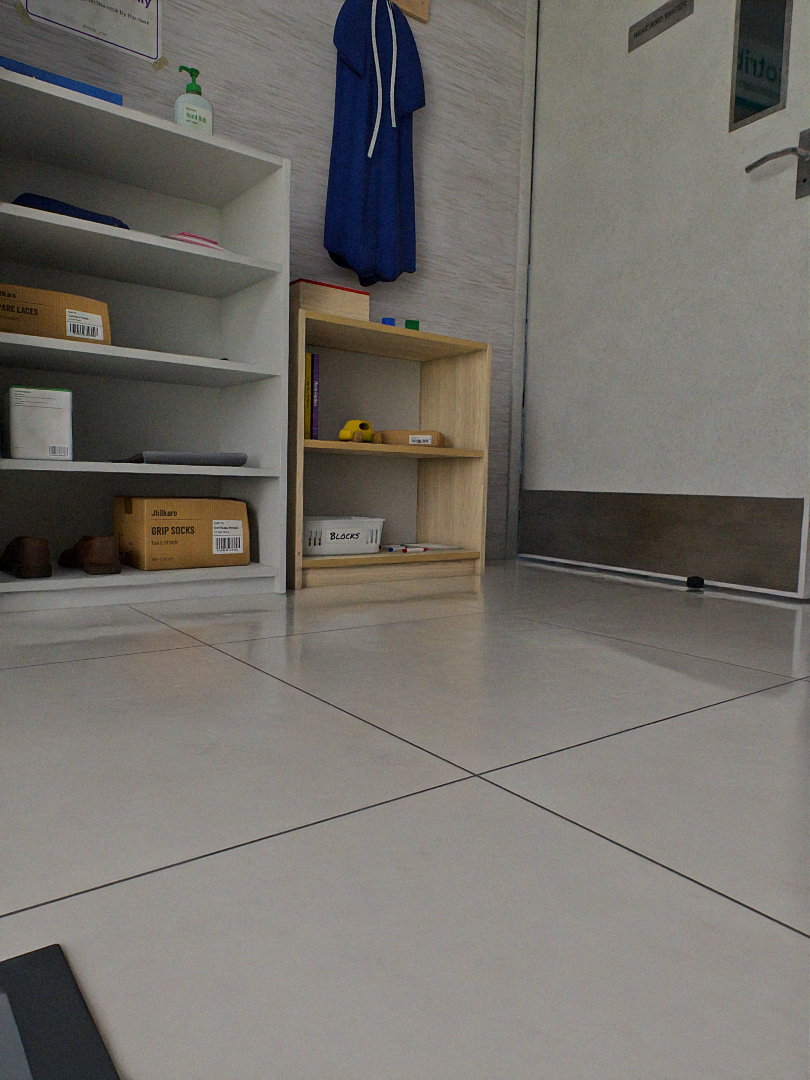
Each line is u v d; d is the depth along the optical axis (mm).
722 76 1861
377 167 2021
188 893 451
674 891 467
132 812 558
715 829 554
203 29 1783
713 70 1882
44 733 722
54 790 593
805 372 1695
